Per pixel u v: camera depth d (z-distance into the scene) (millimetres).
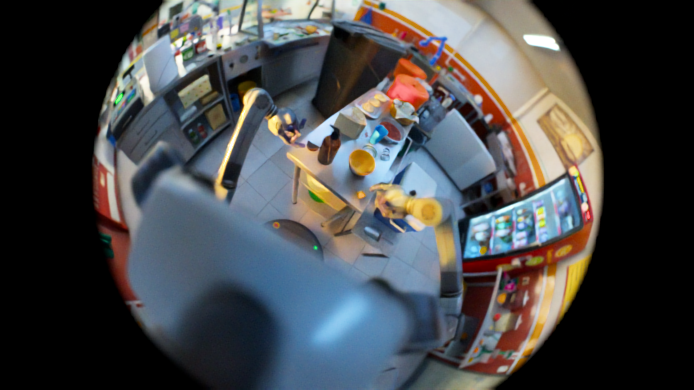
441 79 2532
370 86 1557
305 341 70
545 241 496
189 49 474
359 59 1115
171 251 58
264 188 1353
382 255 1099
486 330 534
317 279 95
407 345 117
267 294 79
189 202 80
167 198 70
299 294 86
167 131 643
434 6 1583
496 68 1815
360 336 82
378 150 830
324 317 83
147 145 479
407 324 97
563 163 680
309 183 895
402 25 2369
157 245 51
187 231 71
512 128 2237
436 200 358
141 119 327
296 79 1828
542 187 761
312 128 1813
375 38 921
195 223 77
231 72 919
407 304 152
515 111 2097
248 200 1255
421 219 388
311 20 1465
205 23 1089
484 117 2675
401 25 2381
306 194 1232
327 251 1324
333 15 1323
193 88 635
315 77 2276
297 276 91
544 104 1172
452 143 2049
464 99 2515
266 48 1028
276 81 1542
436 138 2181
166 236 60
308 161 664
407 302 156
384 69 1344
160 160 106
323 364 61
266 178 1396
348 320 87
